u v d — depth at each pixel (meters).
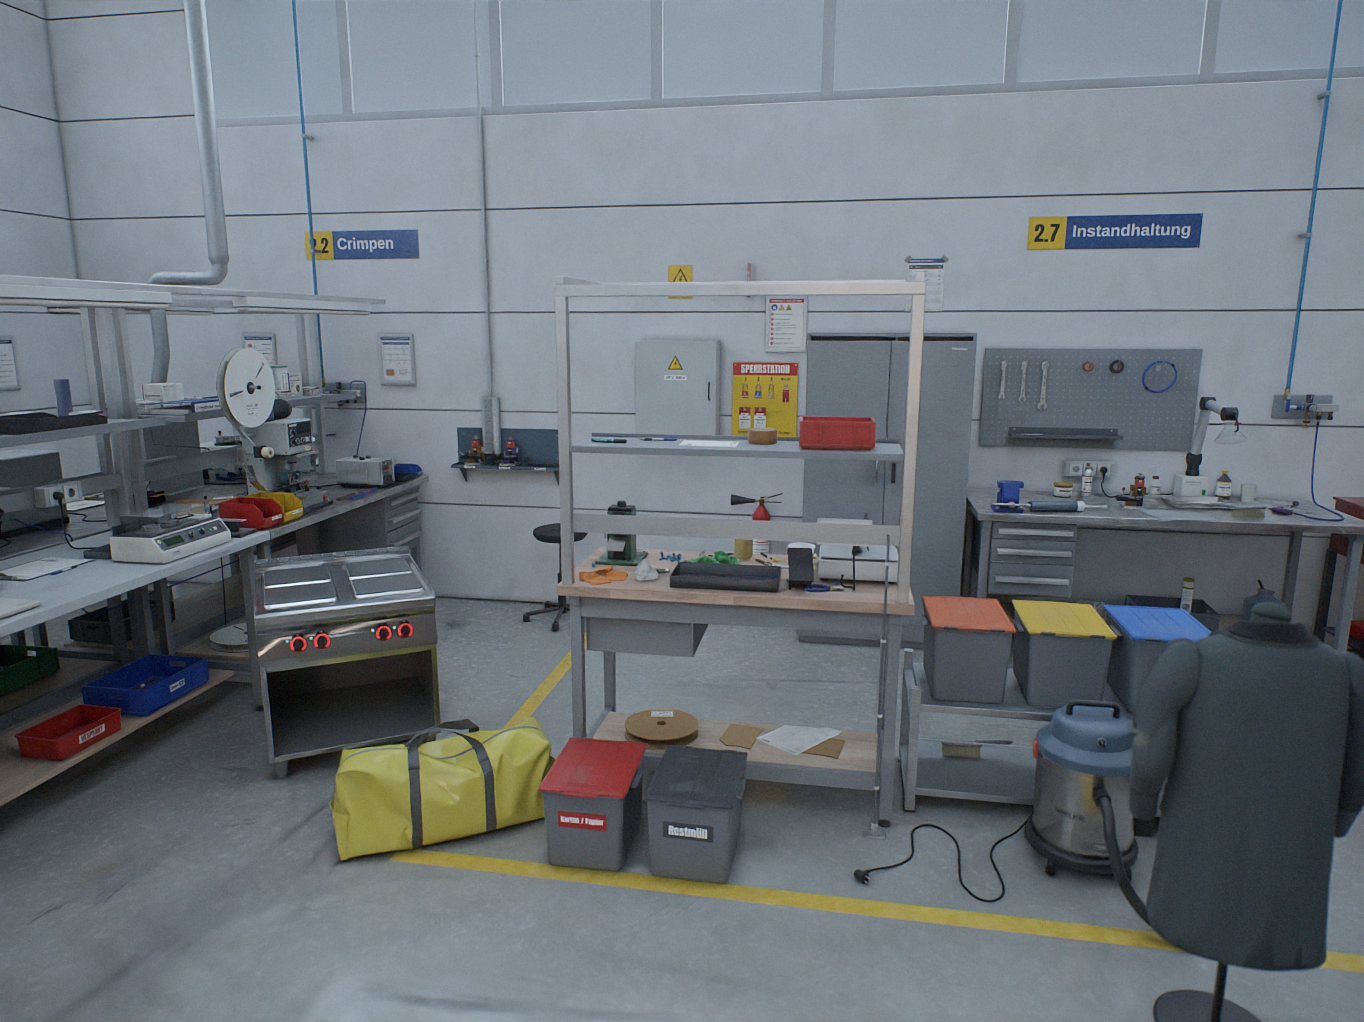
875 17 5.078
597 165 5.470
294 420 4.700
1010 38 4.958
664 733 3.581
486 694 4.578
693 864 3.015
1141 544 5.320
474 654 5.140
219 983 2.557
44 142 5.964
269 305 4.501
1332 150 4.758
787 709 4.400
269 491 4.726
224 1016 2.434
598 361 5.706
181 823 3.383
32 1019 2.423
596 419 5.782
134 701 3.830
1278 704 2.084
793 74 5.215
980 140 5.057
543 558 6.038
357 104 5.719
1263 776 2.105
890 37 5.084
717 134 5.308
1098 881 3.032
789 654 5.144
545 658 5.078
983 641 3.335
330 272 5.919
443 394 5.941
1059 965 2.632
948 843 3.255
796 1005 2.475
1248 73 4.786
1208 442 5.145
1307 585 5.197
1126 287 5.067
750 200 5.347
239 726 4.208
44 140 5.963
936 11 5.016
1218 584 5.285
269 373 4.513
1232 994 2.517
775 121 5.235
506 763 3.289
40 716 3.840
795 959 2.656
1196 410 5.124
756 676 4.818
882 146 5.156
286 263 5.964
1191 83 4.843
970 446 5.390
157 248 6.114
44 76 5.946
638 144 5.402
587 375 5.737
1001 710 3.329
